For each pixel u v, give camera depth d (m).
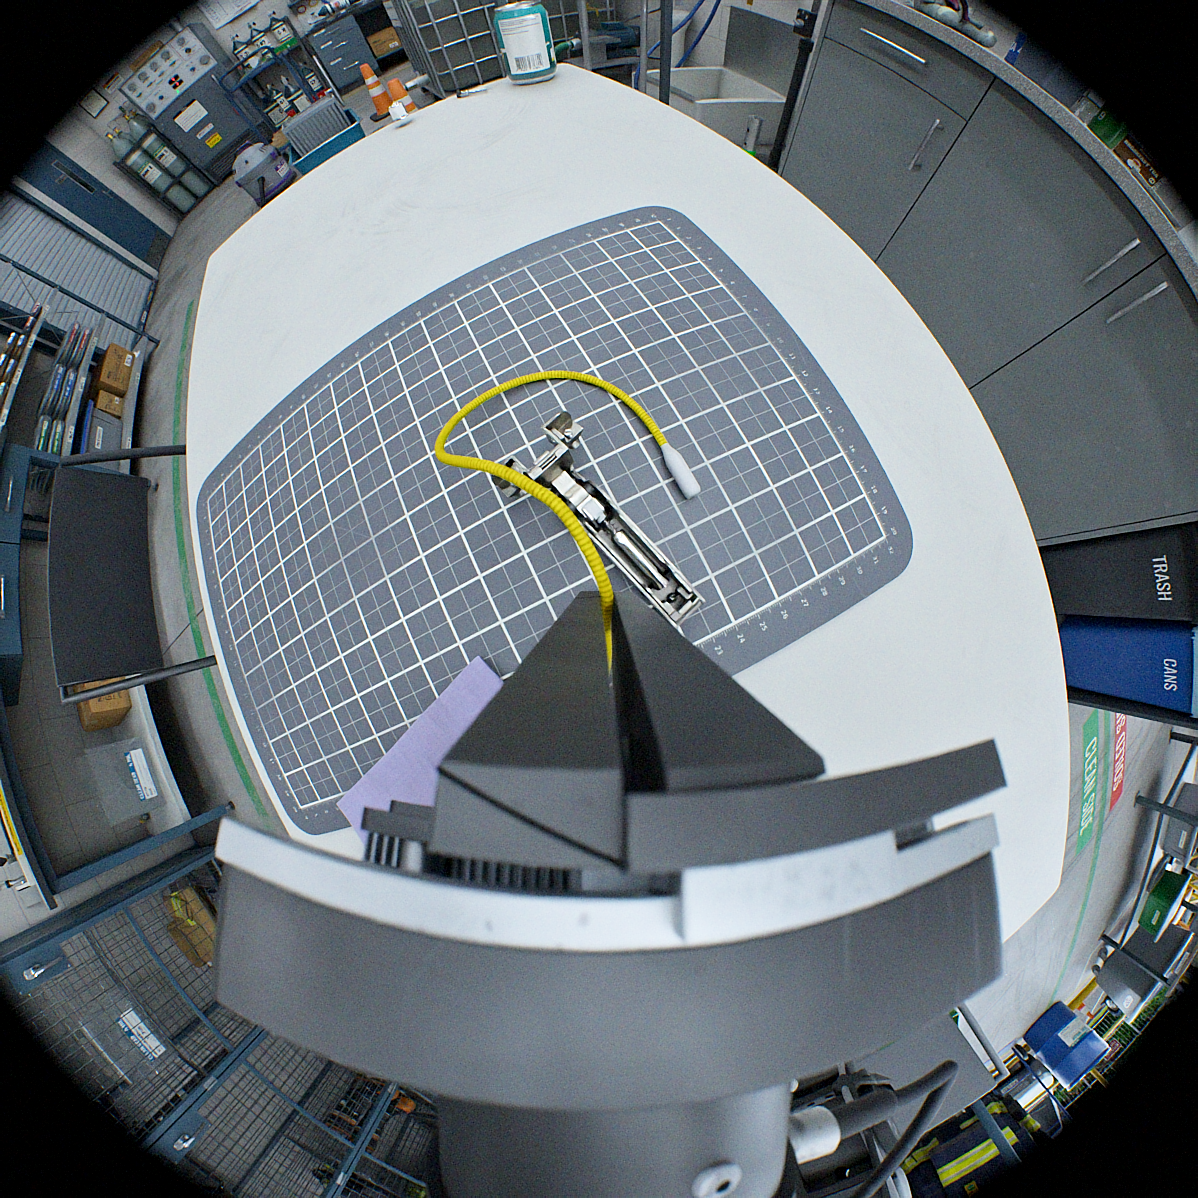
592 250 0.187
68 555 0.247
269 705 0.198
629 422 0.182
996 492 0.162
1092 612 0.564
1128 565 0.401
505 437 0.187
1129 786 0.618
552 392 0.186
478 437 0.189
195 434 0.221
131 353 1.068
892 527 0.167
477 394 0.190
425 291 0.200
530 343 0.188
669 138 0.189
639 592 0.179
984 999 0.660
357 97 1.260
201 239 1.310
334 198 0.221
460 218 0.201
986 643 0.161
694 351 0.179
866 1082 0.075
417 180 0.210
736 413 0.177
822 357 0.176
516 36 0.134
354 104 1.244
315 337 0.208
